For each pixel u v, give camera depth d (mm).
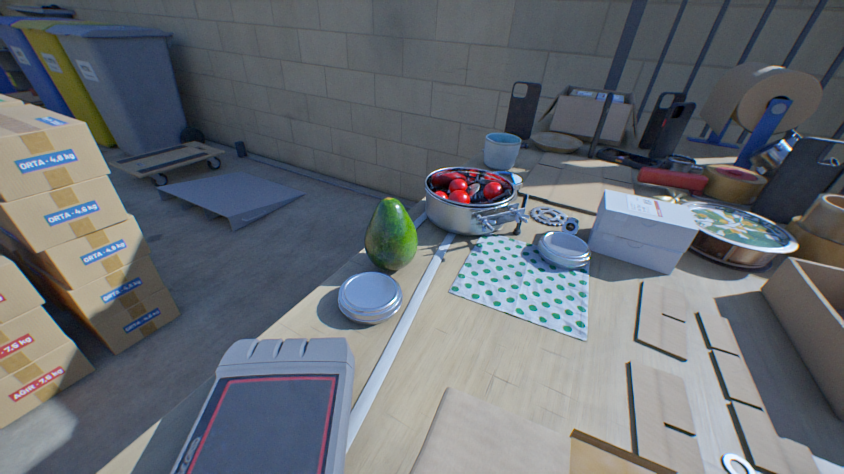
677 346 382
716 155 1004
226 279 1589
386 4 1802
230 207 1990
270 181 2503
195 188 2189
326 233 1960
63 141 931
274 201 2161
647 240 493
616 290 464
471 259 503
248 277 1609
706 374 357
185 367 1196
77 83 2558
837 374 333
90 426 1016
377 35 1908
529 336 388
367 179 2466
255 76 2506
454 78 1818
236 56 2501
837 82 1190
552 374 348
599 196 702
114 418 1039
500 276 475
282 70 2357
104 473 256
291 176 2598
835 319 352
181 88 3002
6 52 3469
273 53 2323
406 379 334
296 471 232
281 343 324
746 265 518
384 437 288
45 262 1037
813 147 591
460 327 394
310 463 237
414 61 1878
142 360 1211
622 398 329
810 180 613
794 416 323
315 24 2062
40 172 909
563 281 472
